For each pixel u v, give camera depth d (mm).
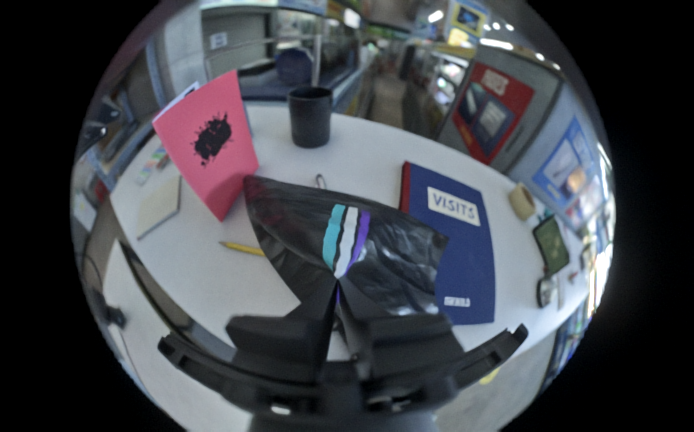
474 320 142
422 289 154
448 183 274
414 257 178
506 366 500
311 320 50
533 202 260
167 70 250
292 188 184
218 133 153
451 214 234
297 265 174
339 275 105
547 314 119
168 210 188
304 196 171
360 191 260
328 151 306
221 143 164
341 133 345
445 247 188
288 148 301
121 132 293
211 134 143
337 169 281
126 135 272
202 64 403
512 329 131
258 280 171
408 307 120
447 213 235
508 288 178
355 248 126
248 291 161
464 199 257
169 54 196
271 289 167
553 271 165
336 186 260
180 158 110
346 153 307
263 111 388
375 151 321
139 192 200
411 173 274
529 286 174
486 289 166
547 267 179
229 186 205
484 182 325
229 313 141
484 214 244
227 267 171
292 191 176
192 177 134
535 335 101
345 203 172
